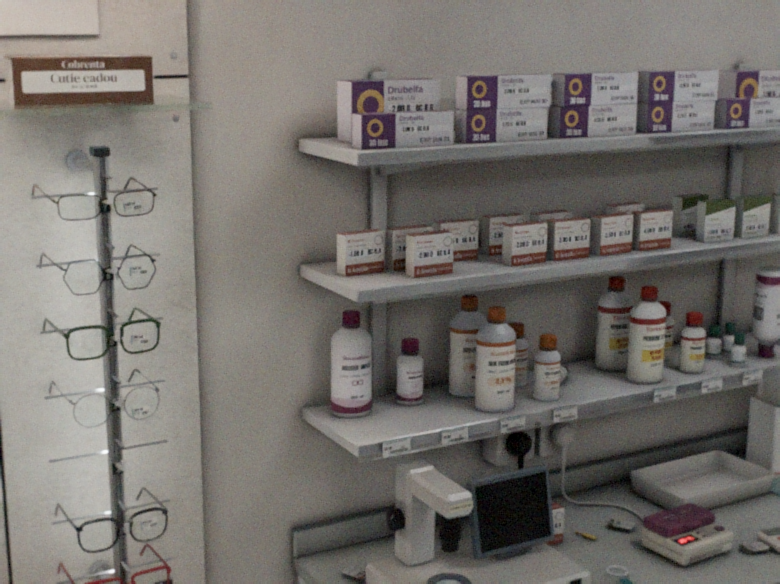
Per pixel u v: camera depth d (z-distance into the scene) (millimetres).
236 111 1788
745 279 2392
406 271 1816
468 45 1964
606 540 2060
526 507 1891
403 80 1802
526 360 2054
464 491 1753
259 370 1896
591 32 2081
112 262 1553
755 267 2399
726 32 2234
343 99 1791
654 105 1947
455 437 1856
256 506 1944
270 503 1956
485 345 1900
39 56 1513
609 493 2262
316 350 1940
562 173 2113
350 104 1772
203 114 1764
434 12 1920
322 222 1898
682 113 1983
